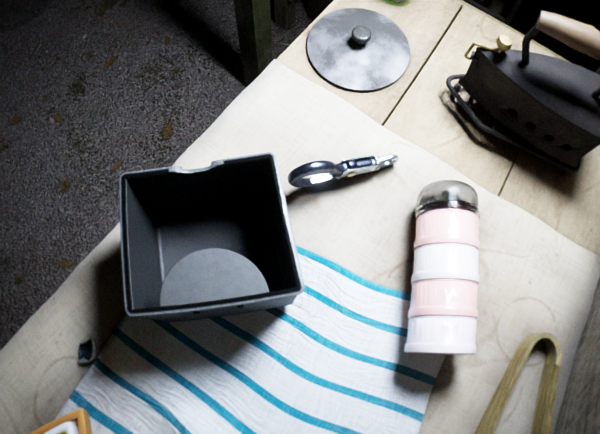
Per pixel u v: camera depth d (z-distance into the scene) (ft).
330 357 1.396
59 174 4.506
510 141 1.897
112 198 4.403
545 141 1.811
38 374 1.265
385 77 2.189
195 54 5.628
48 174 4.490
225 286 1.186
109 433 1.174
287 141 1.949
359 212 1.762
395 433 1.220
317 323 1.477
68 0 6.151
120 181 1.369
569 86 1.689
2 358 1.298
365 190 1.823
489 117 2.100
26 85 5.194
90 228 4.170
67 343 1.341
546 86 1.691
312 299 1.534
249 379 1.330
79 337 1.361
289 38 5.847
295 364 1.375
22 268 3.794
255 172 1.529
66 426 1.057
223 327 1.448
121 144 4.805
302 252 1.646
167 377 1.306
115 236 1.651
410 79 2.222
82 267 1.561
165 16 6.004
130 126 4.953
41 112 4.974
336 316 1.495
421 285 1.401
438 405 1.281
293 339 1.435
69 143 4.755
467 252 1.424
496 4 4.856
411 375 1.350
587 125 1.604
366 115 2.076
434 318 1.286
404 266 1.625
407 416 1.255
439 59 2.308
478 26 2.467
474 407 1.272
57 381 1.258
